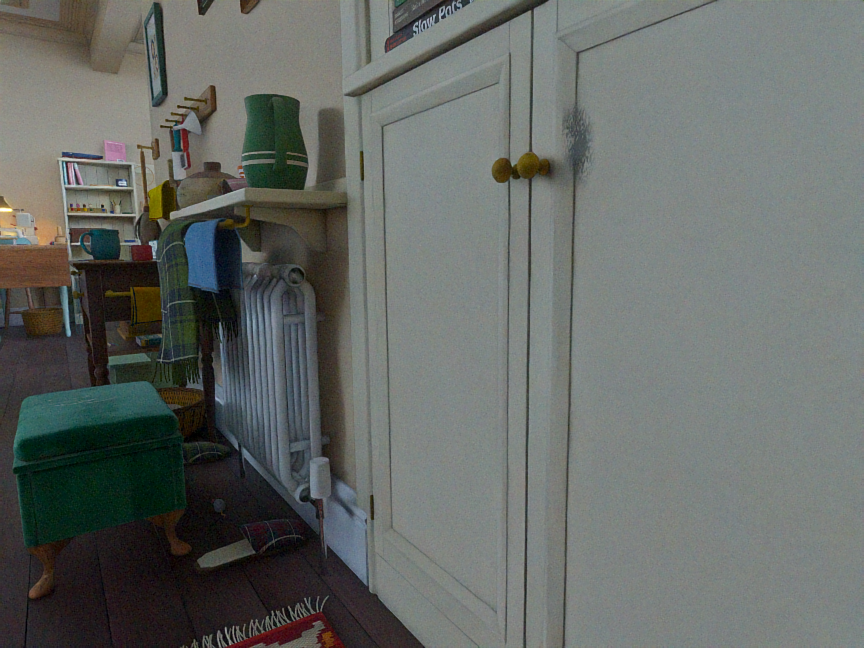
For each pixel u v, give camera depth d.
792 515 0.451
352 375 1.159
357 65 0.975
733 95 0.459
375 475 1.052
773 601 0.470
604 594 0.623
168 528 1.261
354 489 1.202
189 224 1.281
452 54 0.747
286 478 1.201
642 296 0.548
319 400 1.229
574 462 0.642
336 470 1.275
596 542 0.625
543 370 0.659
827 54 0.403
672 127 0.506
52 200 5.370
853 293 0.403
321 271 1.243
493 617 0.788
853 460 0.412
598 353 0.599
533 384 0.675
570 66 0.589
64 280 4.450
